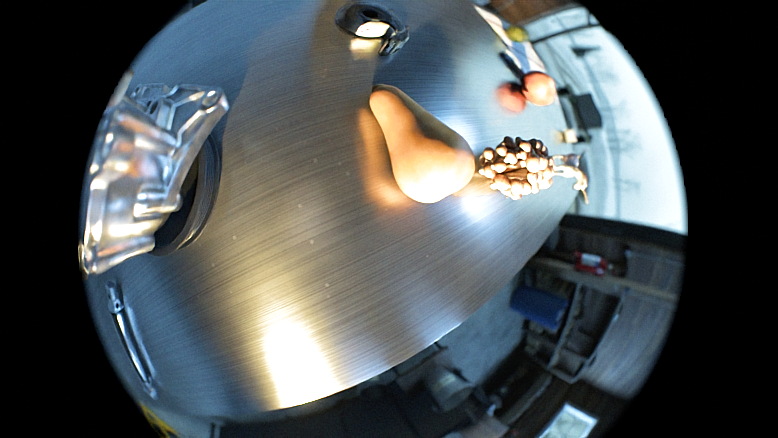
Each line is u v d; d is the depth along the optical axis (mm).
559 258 1709
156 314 90
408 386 962
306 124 141
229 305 133
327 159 153
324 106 143
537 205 289
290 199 146
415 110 129
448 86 186
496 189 233
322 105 142
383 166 172
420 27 159
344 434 822
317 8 107
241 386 138
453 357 1569
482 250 235
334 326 174
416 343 217
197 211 93
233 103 110
